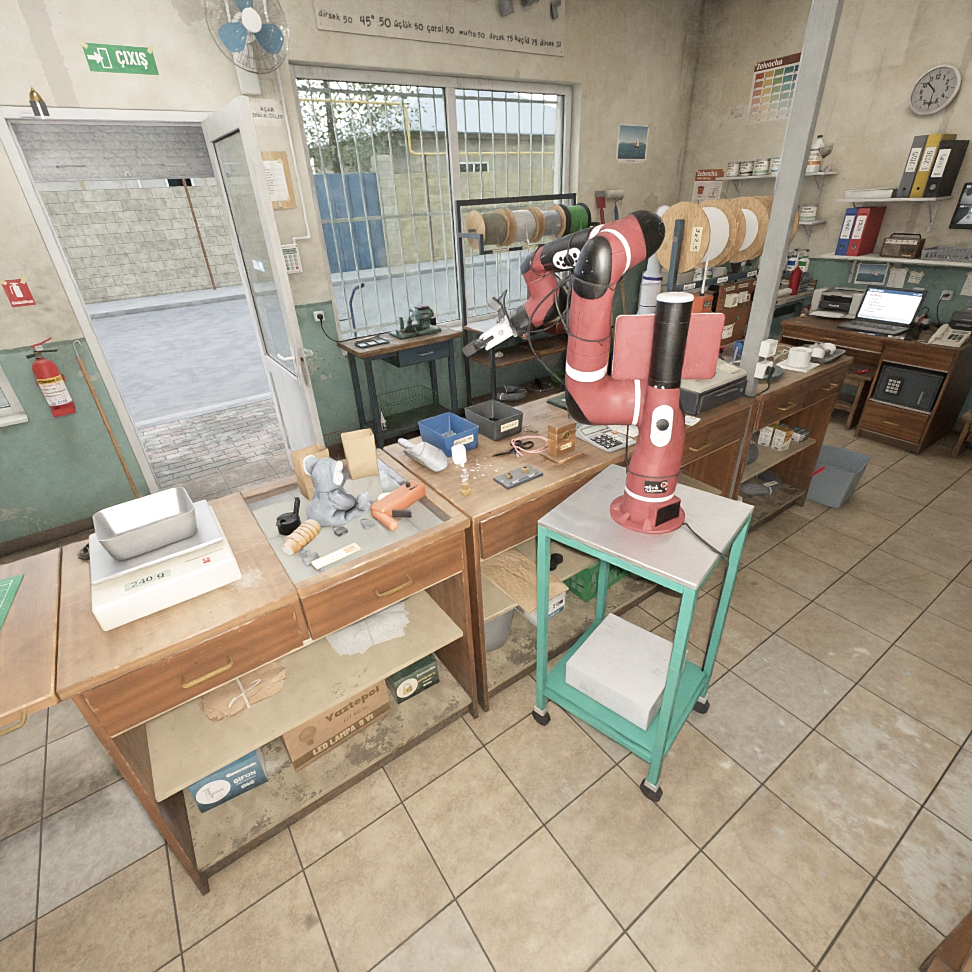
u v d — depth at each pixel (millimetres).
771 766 1761
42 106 2464
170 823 1370
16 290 2658
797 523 2978
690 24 4423
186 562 1258
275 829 1628
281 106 3001
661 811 1651
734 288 2735
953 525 2895
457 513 1539
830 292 4120
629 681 1706
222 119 2459
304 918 1447
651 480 1377
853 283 4169
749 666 2124
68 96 2503
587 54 3981
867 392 3970
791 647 2200
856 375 3835
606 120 4307
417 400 4292
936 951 1241
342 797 1734
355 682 1605
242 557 1396
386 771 1806
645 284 4403
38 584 1333
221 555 1277
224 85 2820
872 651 2163
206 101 2802
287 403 3321
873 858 1512
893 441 3744
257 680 1589
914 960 1314
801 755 1790
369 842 1610
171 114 2741
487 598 1909
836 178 4042
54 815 1725
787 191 1895
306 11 2901
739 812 1638
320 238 3484
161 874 1558
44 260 2675
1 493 2942
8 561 2999
